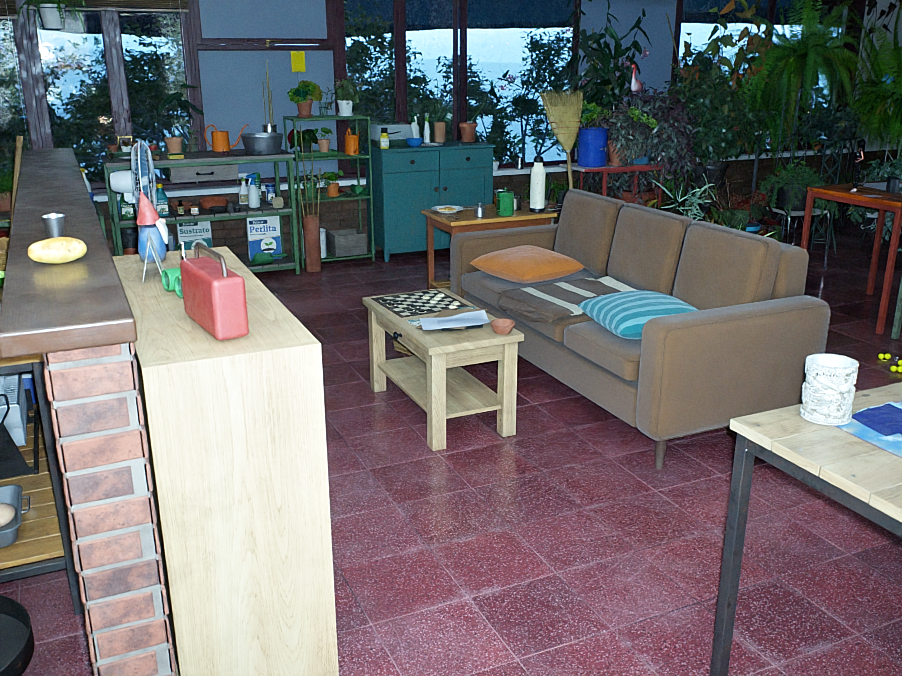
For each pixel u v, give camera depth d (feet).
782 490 10.423
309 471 5.895
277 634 6.173
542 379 13.960
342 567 8.885
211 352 5.487
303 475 5.885
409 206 21.519
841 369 6.011
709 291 11.949
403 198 21.390
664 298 11.620
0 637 6.760
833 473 5.468
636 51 25.028
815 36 21.488
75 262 6.133
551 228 15.792
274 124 20.663
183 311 6.354
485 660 7.522
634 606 8.251
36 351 4.690
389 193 21.171
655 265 13.016
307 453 5.849
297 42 20.985
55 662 7.505
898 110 23.146
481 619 8.066
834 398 6.079
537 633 7.870
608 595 8.418
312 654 6.350
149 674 5.666
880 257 22.153
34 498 8.923
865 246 23.403
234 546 5.826
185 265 5.989
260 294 6.796
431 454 11.366
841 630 7.904
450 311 12.319
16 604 6.782
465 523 9.706
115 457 5.145
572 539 9.384
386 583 8.613
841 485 5.420
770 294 11.394
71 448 5.020
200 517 5.660
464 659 7.535
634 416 11.011
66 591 8.493
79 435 5.039
